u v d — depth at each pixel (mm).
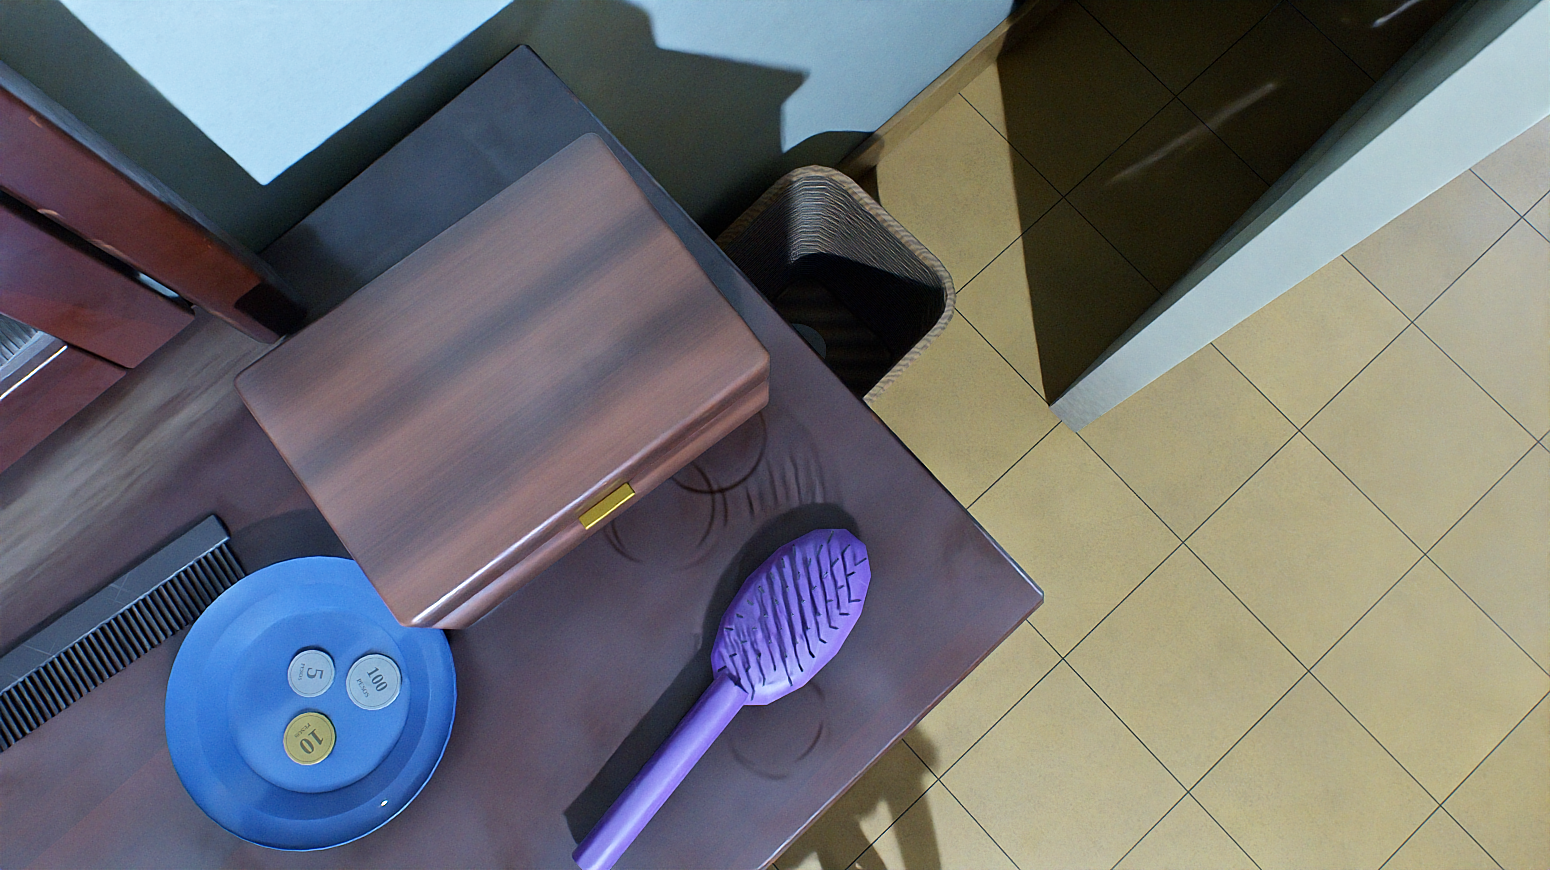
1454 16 1202
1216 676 1294
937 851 1258
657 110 861
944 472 1334
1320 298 1375
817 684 565
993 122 1413
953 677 566
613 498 514
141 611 569
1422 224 1393
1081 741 1280
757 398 554
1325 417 1349
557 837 551
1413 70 1061
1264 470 1337
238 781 542
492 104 619
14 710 557
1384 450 1343
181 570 569
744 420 582
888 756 1276
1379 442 1344
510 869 548
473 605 527
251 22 499
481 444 493
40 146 382
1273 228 755
